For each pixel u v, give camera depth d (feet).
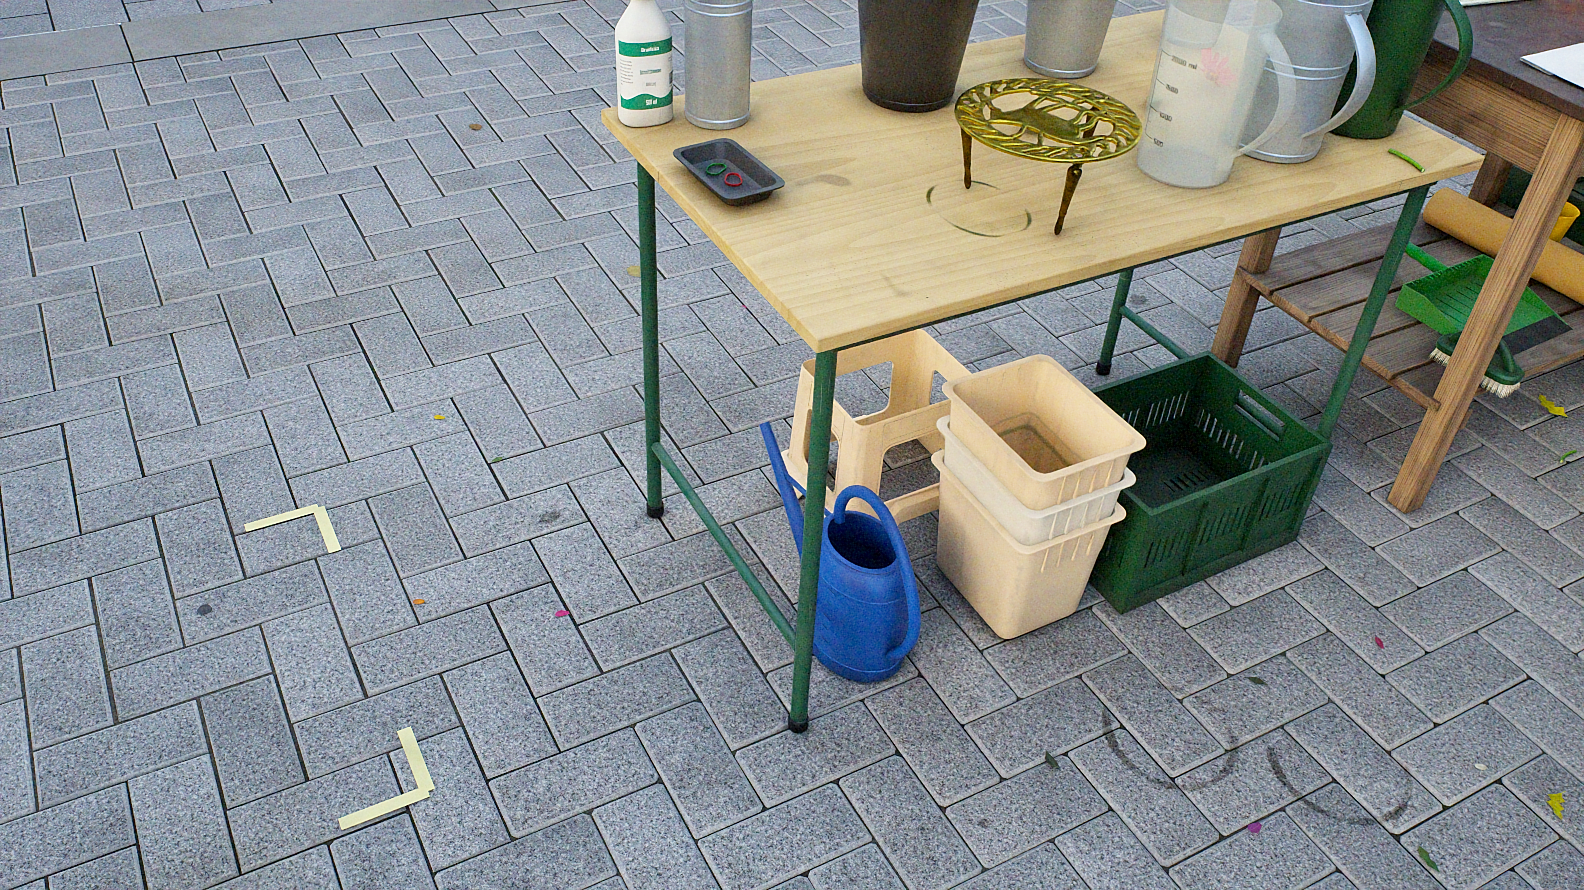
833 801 5.977
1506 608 7.186
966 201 5.437
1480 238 8.550
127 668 6.372
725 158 5.578
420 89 11.602
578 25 12.908
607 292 9.193
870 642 6.331
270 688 6.320
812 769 6.111
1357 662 6.815
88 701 6.203
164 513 7.228
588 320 8.923
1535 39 6.683
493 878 5.586
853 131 5.895
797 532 6.854
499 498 7.463
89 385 8.075
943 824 5.916
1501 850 5.962
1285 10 5.466
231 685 6.341
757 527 7.381
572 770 6.041
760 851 5.755
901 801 6.001
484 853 5.696
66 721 6.108
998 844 5.851
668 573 7.062
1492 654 6.907
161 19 12.497
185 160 10.368
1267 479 6.956
